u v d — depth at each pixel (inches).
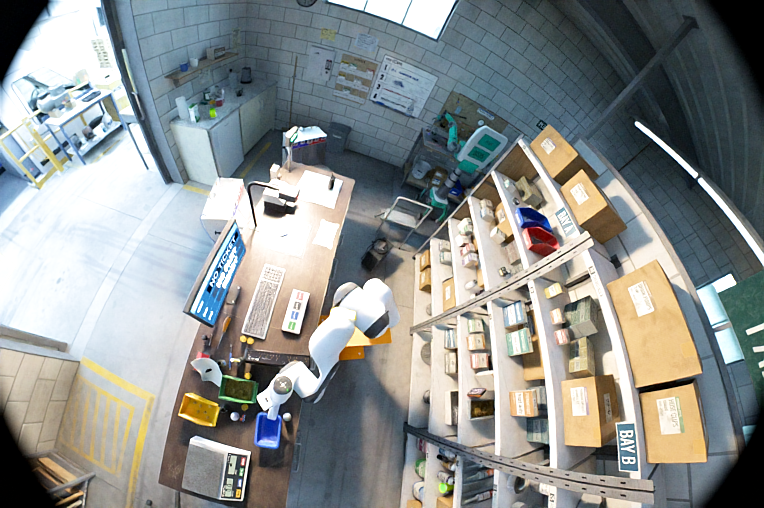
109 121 71.12
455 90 101.53
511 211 51.74
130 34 26.96
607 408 20.89
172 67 48.71
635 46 30.83
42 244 37.77
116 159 74.39
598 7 27.62
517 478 26.38
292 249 53.33
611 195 36.35
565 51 67.51
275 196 52.81
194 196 85.27
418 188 145.86
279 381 24.66
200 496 18.94
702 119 28.10
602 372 29.29
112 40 24.47
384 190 132.19
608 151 104.39
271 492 24.48
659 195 81.82
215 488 19.51
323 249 56.60
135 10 22.58
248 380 33.98
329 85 105.95
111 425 30.21
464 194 143.68
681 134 43.97
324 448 55.75
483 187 70.24
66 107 42.98
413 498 49.34
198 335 35.13
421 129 124.35
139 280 58.12
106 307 47.05
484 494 32.81
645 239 27.39
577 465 20.56
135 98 44.50
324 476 50.19
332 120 125.29
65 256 43.54
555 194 38.21
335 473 51.80
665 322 15.28
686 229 63.37
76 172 58.75
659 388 14.55
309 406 62.16
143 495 23.62
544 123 104.58
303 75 100.59
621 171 111.45
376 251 90.16
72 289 41.25
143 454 31.22
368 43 85.32
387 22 75.76
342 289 27.62
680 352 12.17
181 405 25.31
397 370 79.15
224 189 57.78
